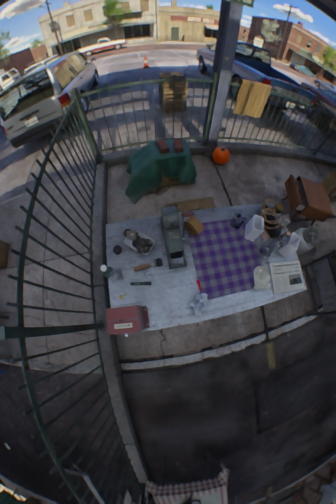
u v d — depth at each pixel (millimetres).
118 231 1179
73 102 1231
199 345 1623
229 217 1210
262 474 854
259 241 1148
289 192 1803
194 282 1060
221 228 1179
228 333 1655
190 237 1158
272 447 1057
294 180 1690
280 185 2317
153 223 1195
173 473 1008
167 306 1014
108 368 1426
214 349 1603
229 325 1683
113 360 1459
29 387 467
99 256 1807
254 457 1028
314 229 1582
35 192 808
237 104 1668
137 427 1290
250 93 1478
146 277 1073
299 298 1742
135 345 1627
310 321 1636
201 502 419
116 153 2353
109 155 2343
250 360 1540
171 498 463
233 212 1225
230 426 1265
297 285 1026
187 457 1118
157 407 1389
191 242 1146
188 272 1081
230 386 1452
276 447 1045
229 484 849
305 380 1376
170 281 1064
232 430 1241
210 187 2260
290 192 1769
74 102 1255
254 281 1031
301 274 1052
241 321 1690
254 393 1399
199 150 2430
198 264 1097
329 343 1504
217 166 2405
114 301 1024
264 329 1649
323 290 1408
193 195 2211
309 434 1025
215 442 1191
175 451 1160
